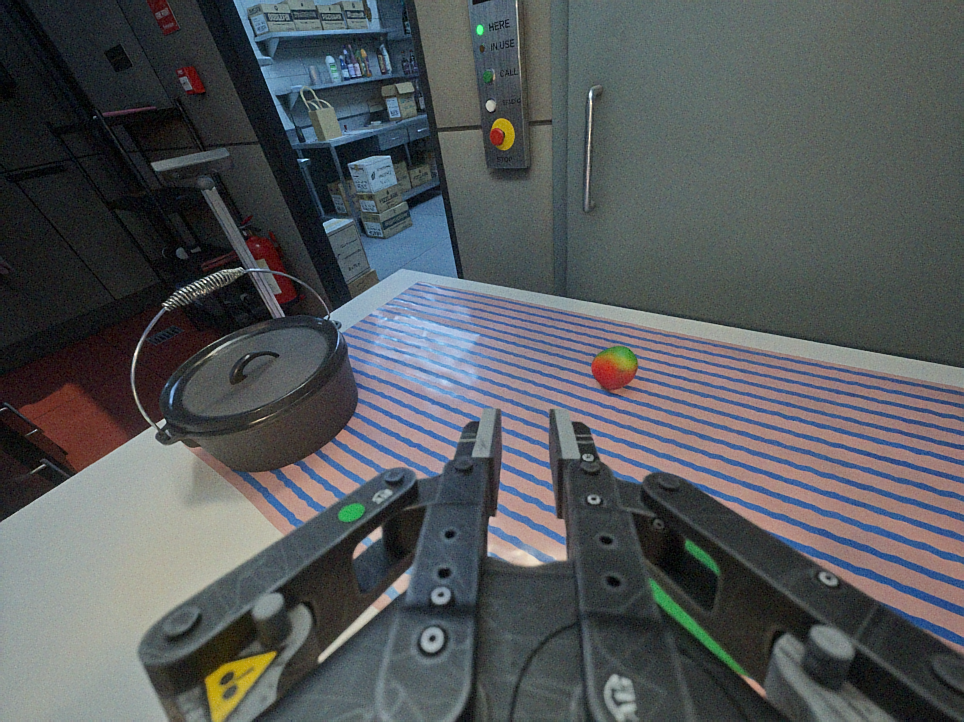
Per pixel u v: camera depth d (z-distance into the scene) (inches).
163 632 2.39
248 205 76.86
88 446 73.14
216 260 83.91
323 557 3.04
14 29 86.75
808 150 26.84
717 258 34.09
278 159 65.20
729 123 28.26
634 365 24.55
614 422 24.34
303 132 145.81
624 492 3.87
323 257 76.63
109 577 20.48
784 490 19.39
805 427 22.18
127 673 16.78
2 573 21.51
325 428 25.32
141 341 20.02
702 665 2.15
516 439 24.26
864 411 22.56
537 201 42.54
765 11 24.16
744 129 28.01
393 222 148.06
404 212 151.60
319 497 22.75
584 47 30.26
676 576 3.54
